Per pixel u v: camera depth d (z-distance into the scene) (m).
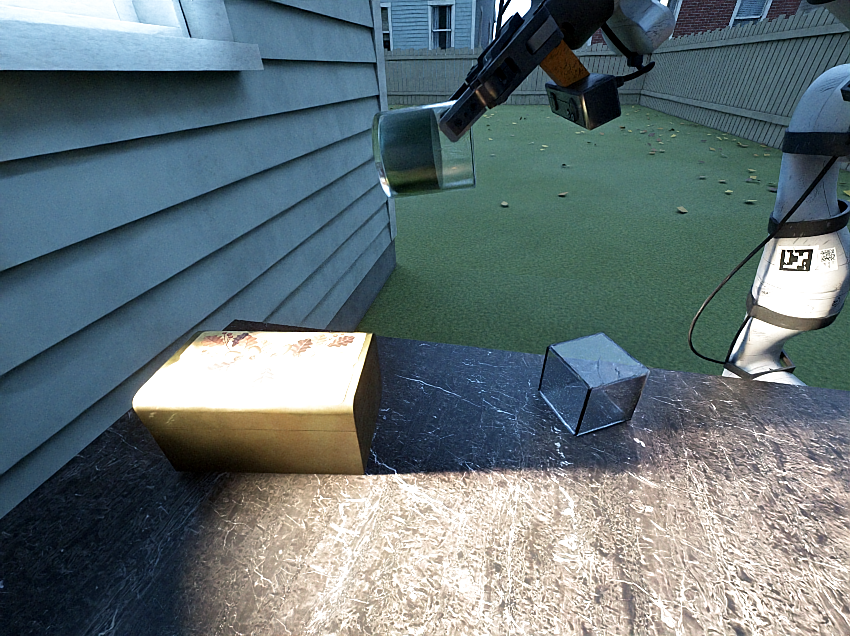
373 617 0.284
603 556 0.318
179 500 0.364
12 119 0.513
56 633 0.281
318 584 0.303
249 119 0.966
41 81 0.544
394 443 0.415
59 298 0.586
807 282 0.471
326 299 1.483
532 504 0.355
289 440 0.355
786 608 0.288
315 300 1.376
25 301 0.548
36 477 0.585
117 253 0.668
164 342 0.768
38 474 0.587
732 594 0.295
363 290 1.864
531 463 0.392
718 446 0.408
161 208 0.731
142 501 0.364
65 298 0.594
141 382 0.739
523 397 0.470
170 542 0.332
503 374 0.506
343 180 1.530
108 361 0.667
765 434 0.421
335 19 1.350
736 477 0.377
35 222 0.547
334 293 1.545
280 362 0.372
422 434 0.424
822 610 0.287
